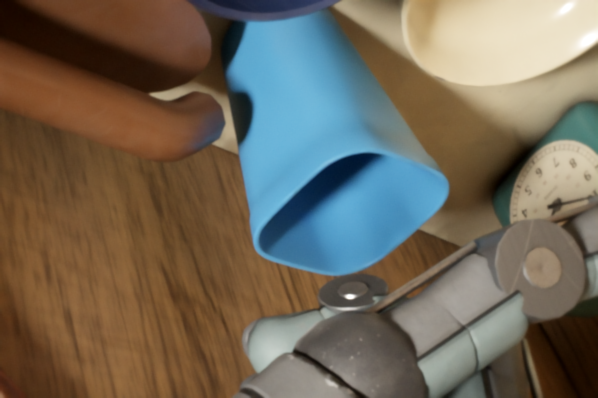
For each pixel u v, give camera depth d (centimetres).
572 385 60.6
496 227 61.3
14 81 31.0
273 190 37.2
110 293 36.9
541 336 62.0
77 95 32.2
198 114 35.6
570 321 61.8
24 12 34.7
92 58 37.2
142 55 37.8
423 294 20.4
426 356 19.3
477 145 54.6
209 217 44.6
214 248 43.3
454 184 56.7
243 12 31.0
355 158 43.1
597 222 21.7
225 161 48.6
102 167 41.4
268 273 45.1
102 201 39.9
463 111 52.1
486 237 21.3
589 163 51.9
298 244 40.7
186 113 35.1
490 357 20.2
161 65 38.5
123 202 40.9
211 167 47.4
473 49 45.8
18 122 39.4
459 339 19.6
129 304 37.2
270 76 39.6
